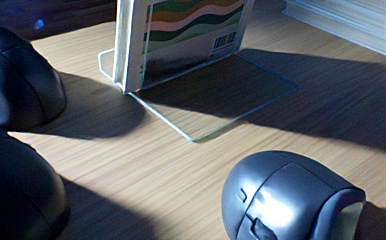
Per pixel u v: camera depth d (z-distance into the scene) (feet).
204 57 1.581
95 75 1.535
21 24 7.599
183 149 1.223
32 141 1.235
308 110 1.402
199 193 1.089
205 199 1.074
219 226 1.009
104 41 1.752
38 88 1.288
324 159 1.212
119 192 1.085
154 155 1.199
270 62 1.657
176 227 1.003
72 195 1.075
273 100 1.435
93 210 1.038
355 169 1.185
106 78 1.521
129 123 1.314
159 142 1.245
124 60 1.379
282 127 1.323
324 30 1.908
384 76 1.597
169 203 1.060
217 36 1.552
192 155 1.203
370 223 1.038
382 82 1.562
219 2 1.440
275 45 1.776
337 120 1.364
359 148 1.257
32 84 1.283
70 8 8.258
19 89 1.265
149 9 1.253
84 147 1.219
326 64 1.658
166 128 1.299
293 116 1.372
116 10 8.279
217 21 1.497
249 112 1.373
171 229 0.998
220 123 1.328
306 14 1.976
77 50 1.681
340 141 1.279
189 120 1.335
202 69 1.596
